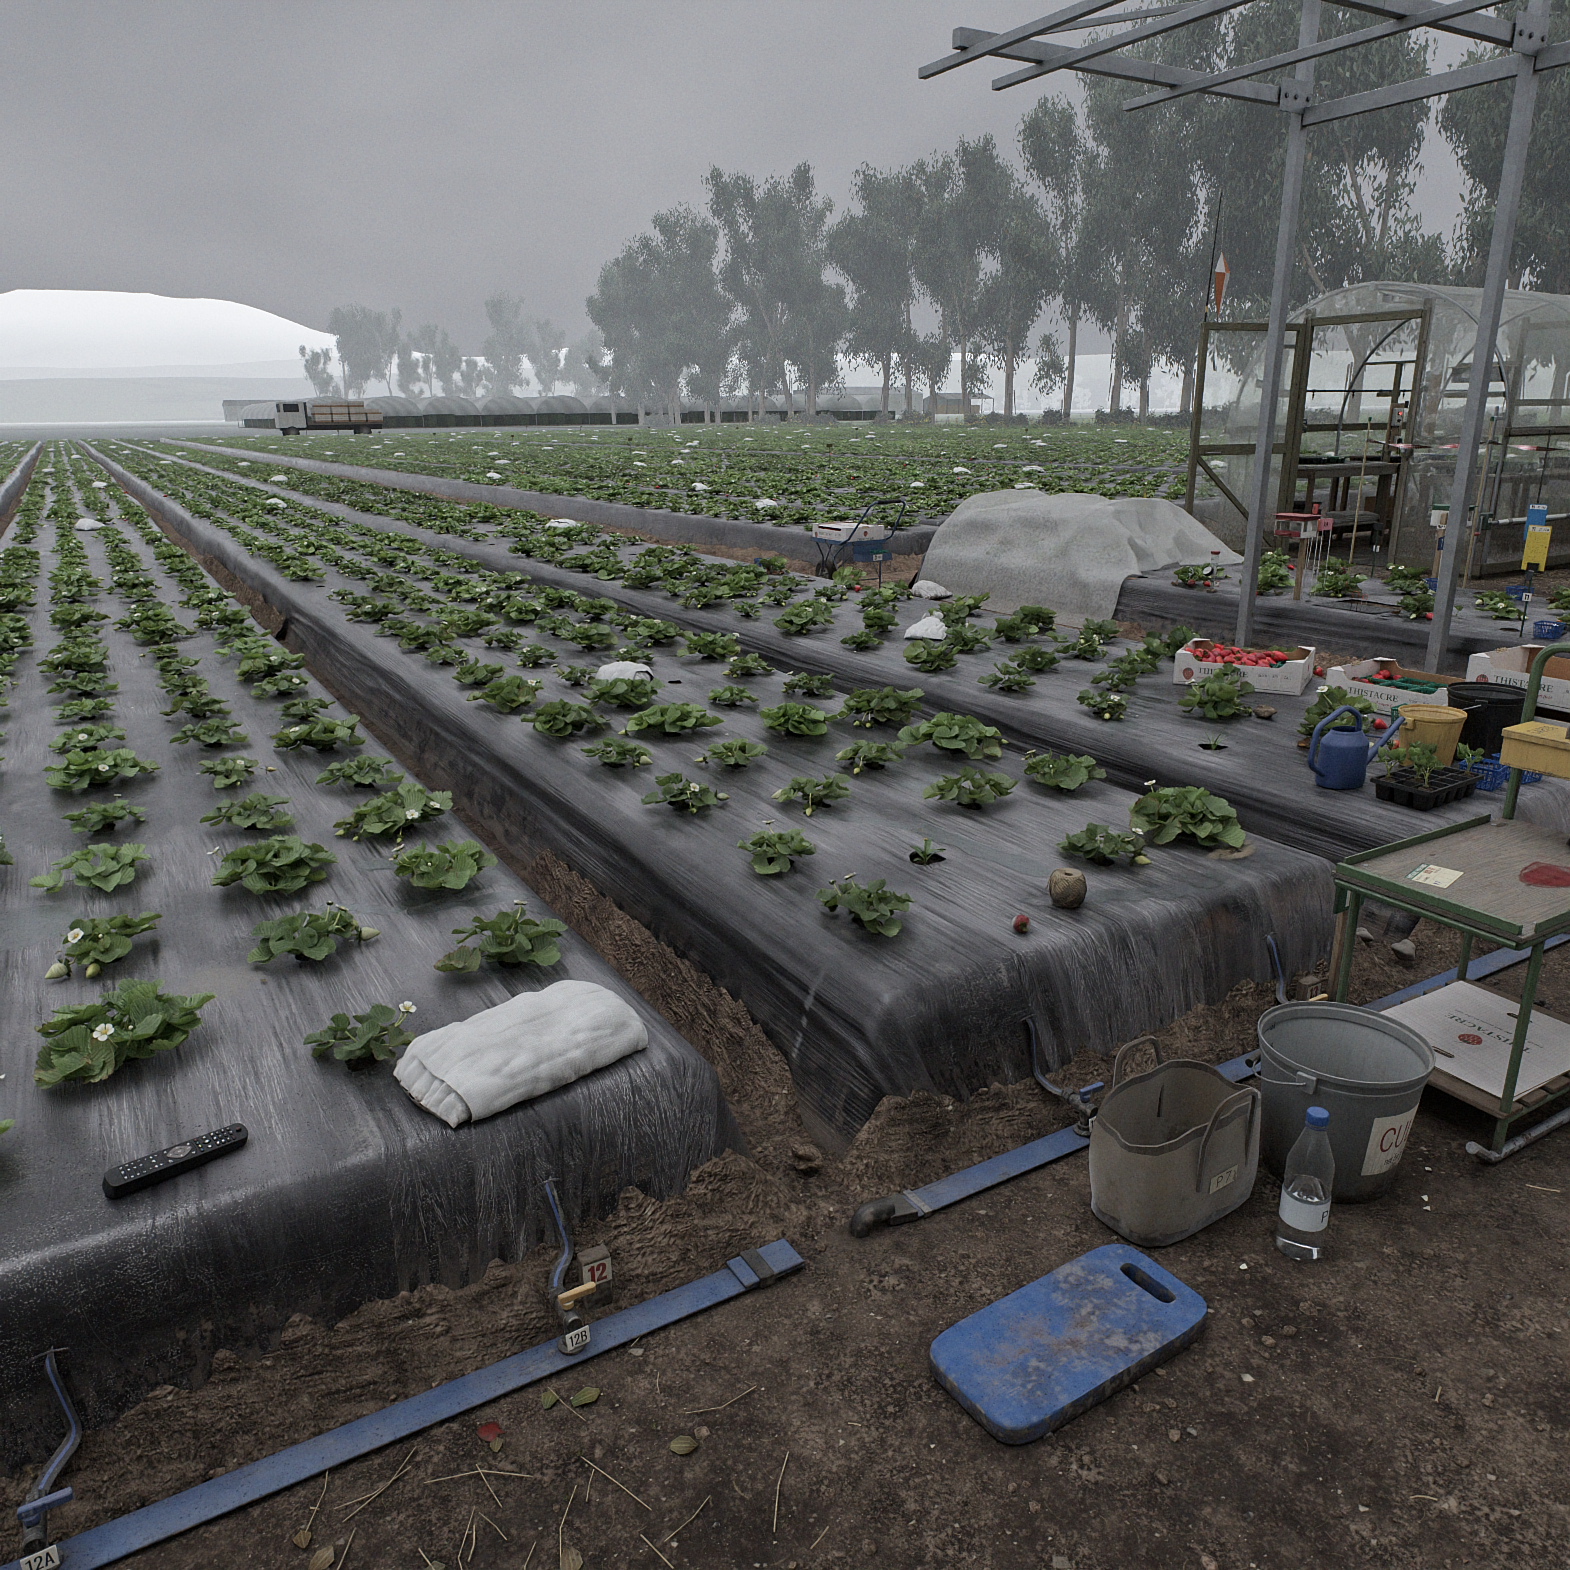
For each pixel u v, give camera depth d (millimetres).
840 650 5301
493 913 2539
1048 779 3268
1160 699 4337
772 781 3416
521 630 5884
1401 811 3098
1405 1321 1775
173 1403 1551
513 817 3752
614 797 3295
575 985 2011
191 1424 1554
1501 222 4990
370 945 2394
